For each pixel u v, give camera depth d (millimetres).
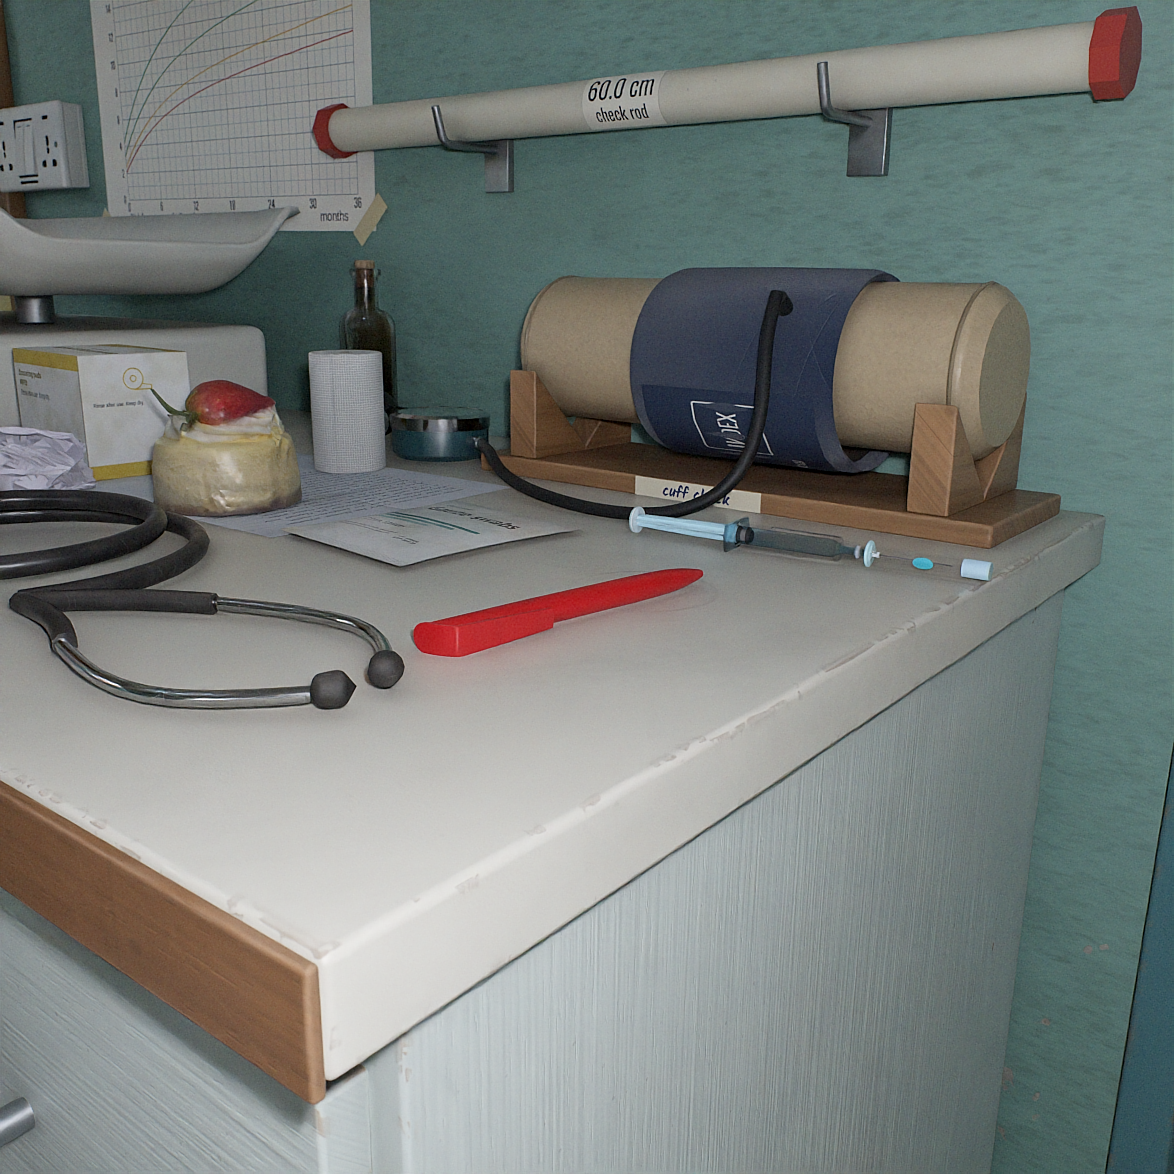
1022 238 635
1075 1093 719
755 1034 409
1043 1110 735
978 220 648
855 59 622
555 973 300
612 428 778
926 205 665
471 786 289
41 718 329
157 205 1140
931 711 496
